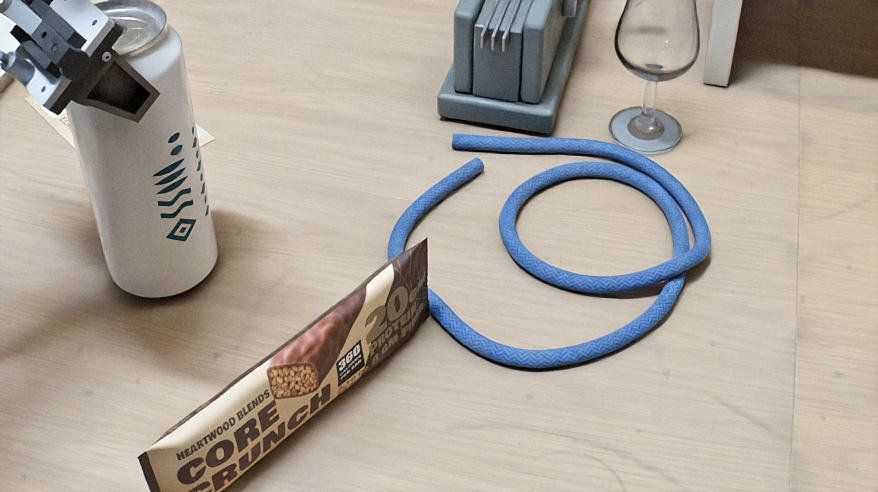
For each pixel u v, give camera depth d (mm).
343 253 637
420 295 579
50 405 542
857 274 620
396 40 819
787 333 585
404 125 736
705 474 512
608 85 774
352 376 544
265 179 690
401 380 561
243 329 588
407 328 571
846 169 698
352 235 650
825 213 664
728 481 508
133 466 513
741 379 559
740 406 545
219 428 474
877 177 691
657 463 518
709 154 711
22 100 758
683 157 709
